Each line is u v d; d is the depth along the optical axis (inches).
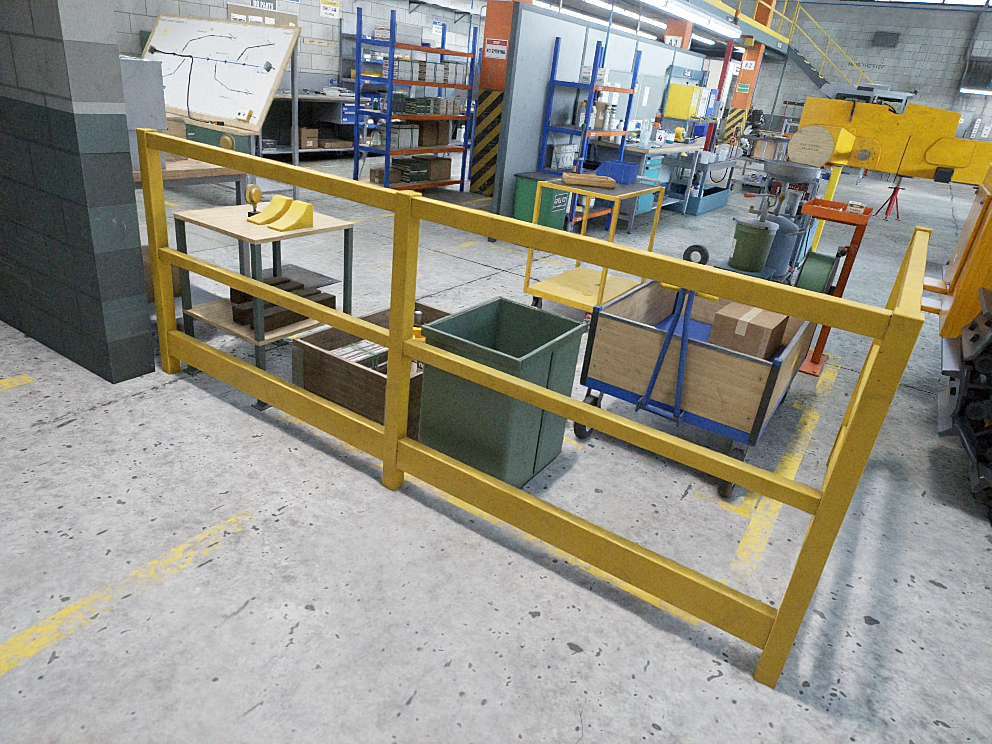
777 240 211.63
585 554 80.40
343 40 377.25
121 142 104.26
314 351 107.63
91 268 108.03
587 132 236.78
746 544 94.07
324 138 390.19
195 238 203.99
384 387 101.04
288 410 104.95
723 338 128.62
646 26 619.50
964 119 700.45
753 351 125.87
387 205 81.26
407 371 89.61
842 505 61.44
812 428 130.48
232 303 123.40
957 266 125.55
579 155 238.45
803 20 759.89
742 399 99.04
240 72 224.85
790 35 771.15
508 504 84.93
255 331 108.58
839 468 60.60
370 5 388.10
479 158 324.58
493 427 89.83
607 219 281.31
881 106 392.41
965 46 689.25
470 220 75.19
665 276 64.58
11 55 102.10
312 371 109.43
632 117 309.67
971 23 681.31
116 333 113.42
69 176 103.27
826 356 168.18
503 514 85.94
